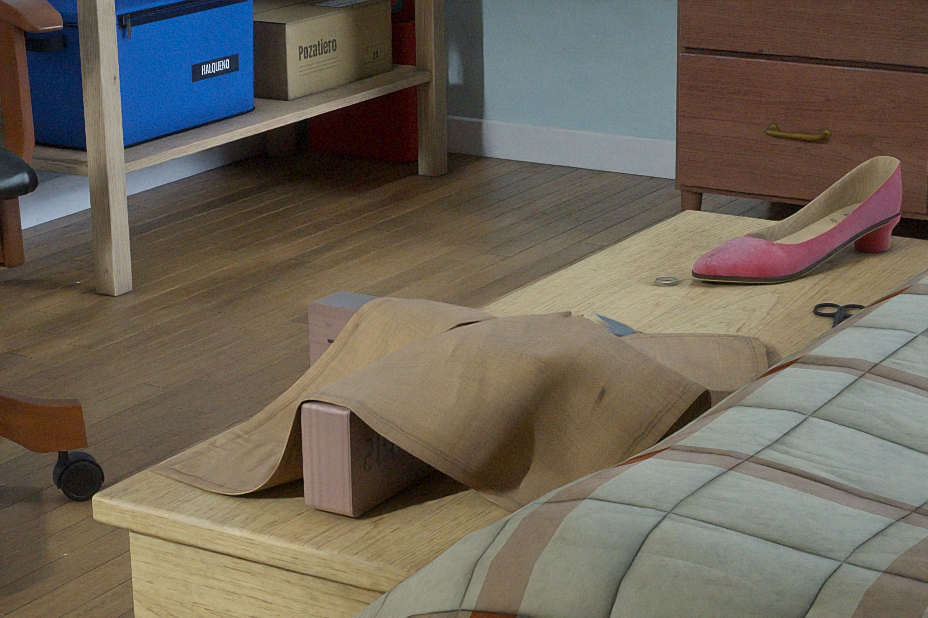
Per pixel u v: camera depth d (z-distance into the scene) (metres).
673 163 4.428
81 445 2.760
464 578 1.099
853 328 1.415
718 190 3.880
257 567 1.488
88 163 3.635
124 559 2.597
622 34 4.426
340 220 4.157
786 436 1.217
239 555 1.478
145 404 3.141
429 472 1.560
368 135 4.653
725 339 1.827
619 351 1.522
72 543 2.647
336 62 4.270
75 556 2.608
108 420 3.077
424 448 1.468
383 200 4.306
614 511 1.098
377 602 1.176
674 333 1.847
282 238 4.035
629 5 4.400
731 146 3.824
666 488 1.120
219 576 1.509
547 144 4.576
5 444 2.989
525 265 3.827
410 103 4.591
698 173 3.872
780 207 4.197
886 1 3.604
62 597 2.494
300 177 4.511
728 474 1.147
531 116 4.591
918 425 1.255
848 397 1.283
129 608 2.461
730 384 1.741
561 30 4.499
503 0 4.556
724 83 3.800
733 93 3.796
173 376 3.262
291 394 1.664
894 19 3.604
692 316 1.931
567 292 2.010
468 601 1.085
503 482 1.518
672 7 4.350
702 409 1.554
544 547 1.084
